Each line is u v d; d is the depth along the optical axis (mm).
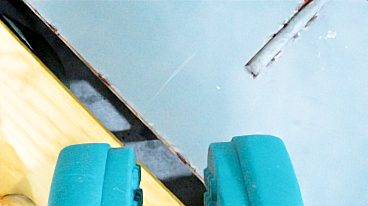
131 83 382
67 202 72
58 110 387
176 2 381
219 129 386
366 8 387
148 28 381
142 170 391
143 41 382
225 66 385
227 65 385
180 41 383
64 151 84
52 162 388
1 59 384
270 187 73
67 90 394
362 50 388
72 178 76
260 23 384
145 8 381
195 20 382
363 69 389
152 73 383
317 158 390
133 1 380
